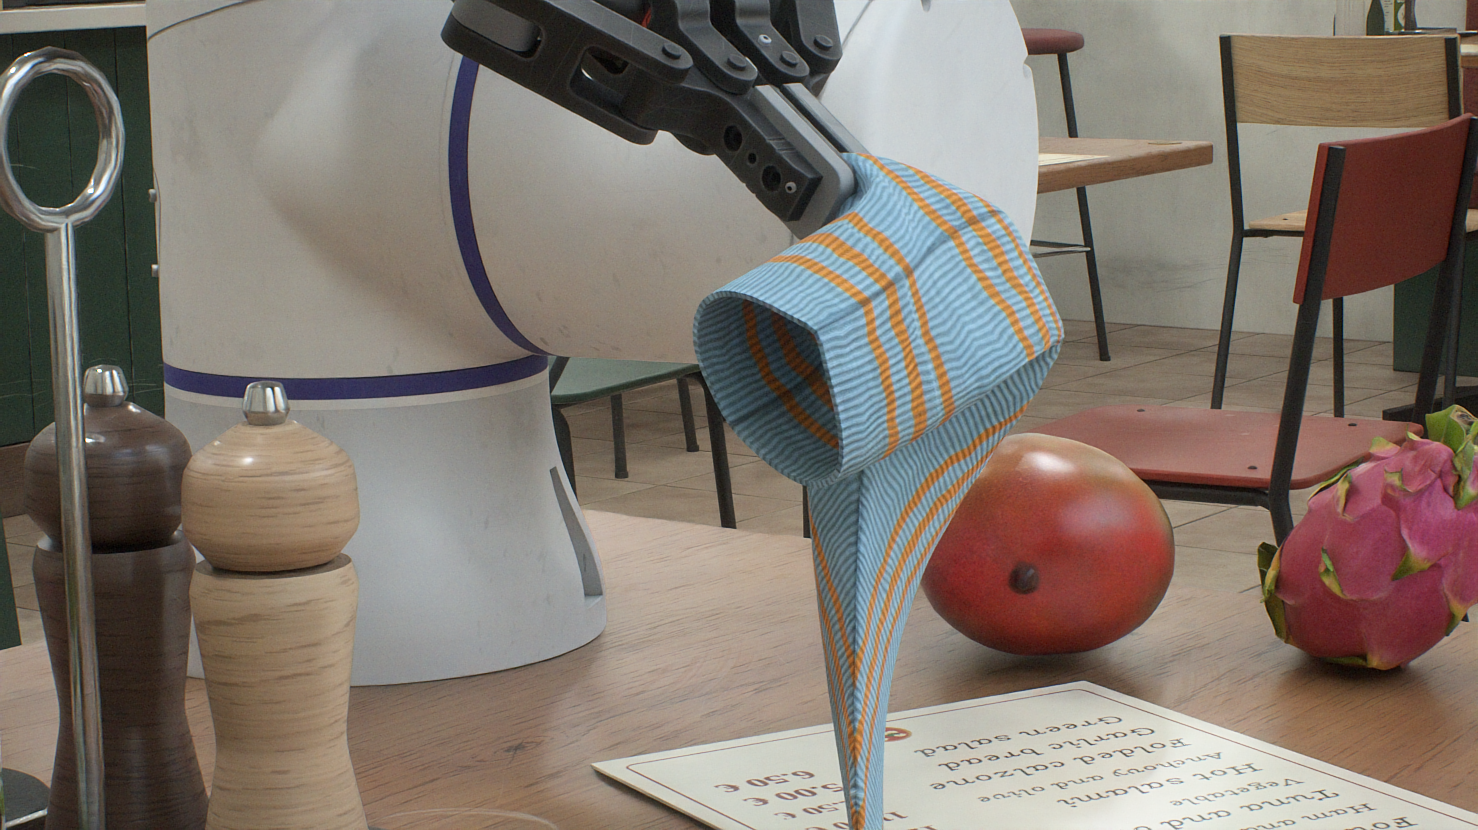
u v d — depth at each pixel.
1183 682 1.202
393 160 1.186
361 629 1.221
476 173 1.168
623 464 5.890
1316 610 1.189
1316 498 1.205
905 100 1.114
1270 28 7.553
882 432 0.741
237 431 0.873
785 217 0.776
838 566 0.777
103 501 0.899
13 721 1.180
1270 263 7.641
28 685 1.236
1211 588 4.840
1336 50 5.600
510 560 1.250
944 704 1.165
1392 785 1.055
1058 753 1.094
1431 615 1.173
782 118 0.780
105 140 0.867
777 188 0.777
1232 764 1.075
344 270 1.216
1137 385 6.885
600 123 0.784
